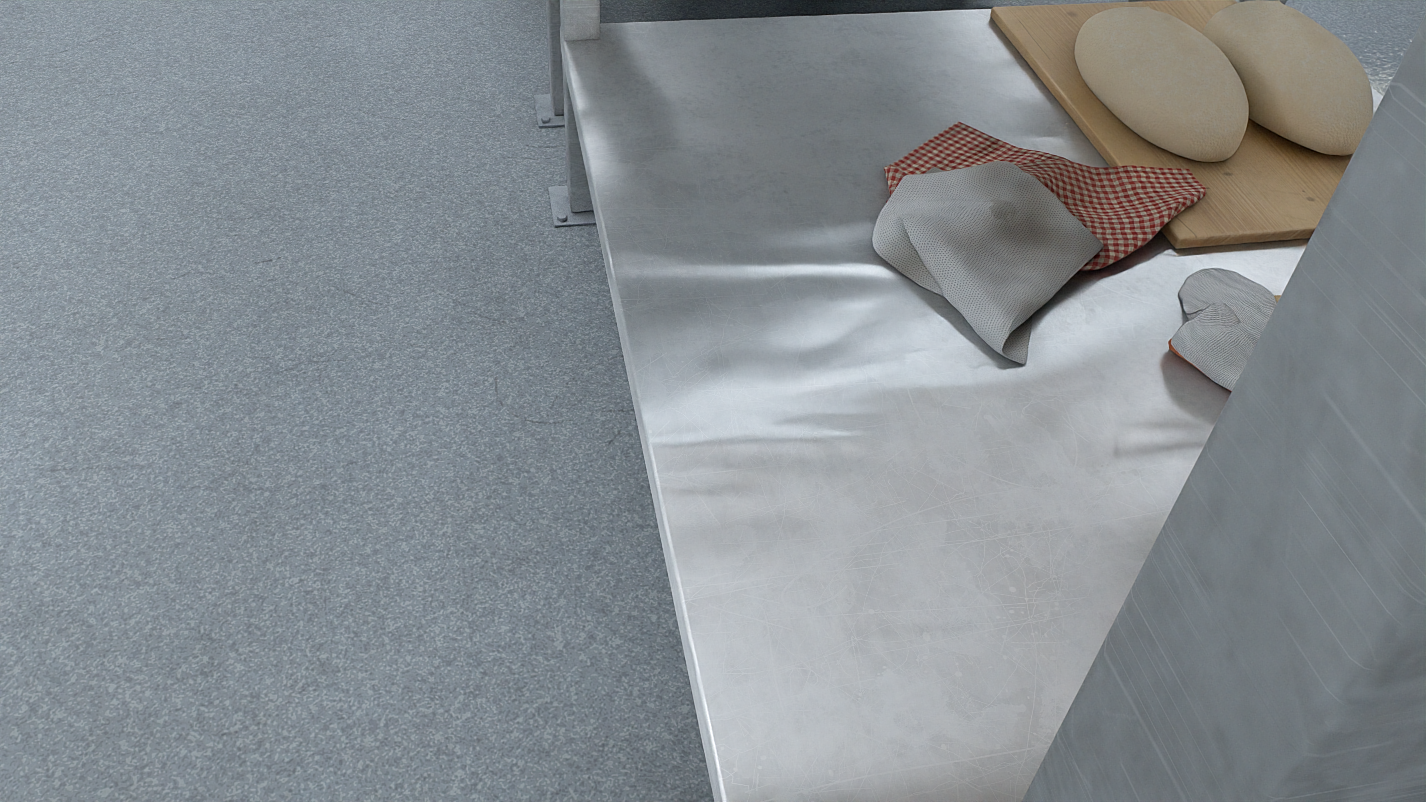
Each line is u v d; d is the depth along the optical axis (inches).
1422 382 4.49
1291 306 5.20
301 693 34.26
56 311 46.05
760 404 31.86
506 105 59.49
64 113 56.70
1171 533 6.33
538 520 39.55
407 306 47.42
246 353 44.86
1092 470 30.69
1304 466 5.21
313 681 34.57
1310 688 5.31
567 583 37.69
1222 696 6.00
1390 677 4.97
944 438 31.27
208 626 35.77
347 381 44.02
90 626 35.55
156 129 56.09
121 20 63.93
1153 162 41.37
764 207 38.83
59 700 33.67
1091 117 43.50
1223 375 32.97
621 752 33.42
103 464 40.34
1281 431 5.34
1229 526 5.81
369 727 33.57
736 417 31.44
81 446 40.90
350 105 58.67
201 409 42.53
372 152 55.63
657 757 33.36
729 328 34.15
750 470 30.04
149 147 54.92
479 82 61.06
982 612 27.13
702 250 36.89
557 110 58.44
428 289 48.30
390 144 56.23
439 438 42.11
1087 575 28.10
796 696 25.22
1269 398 5.41
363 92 59.68
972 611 27.13
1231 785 6.00
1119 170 40.88
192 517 38.85
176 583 36.87
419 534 38.83
